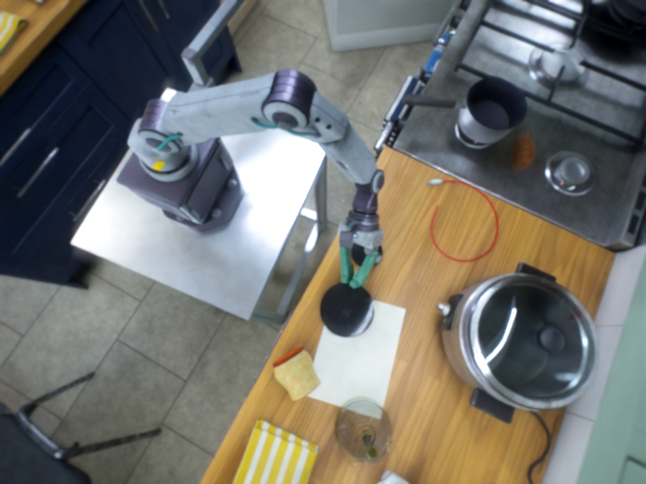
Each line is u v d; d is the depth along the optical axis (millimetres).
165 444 1529
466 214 847
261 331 1654
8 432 1102
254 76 2026
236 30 2112
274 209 980
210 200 883
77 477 1084
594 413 661
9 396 1578
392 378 749
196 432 1541
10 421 1112
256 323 1663
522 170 882
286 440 706
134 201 986
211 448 1525
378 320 781
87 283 1712
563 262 816
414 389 744
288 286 1568
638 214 800
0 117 1016
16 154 1106
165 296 1696
